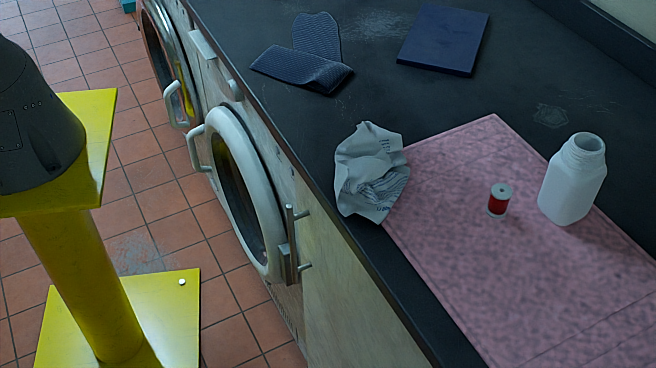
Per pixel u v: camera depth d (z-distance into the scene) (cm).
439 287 77.3
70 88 250.4
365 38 115.2
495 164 91.9
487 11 121.2
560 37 115.0
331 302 112.8
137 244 196.2
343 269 98.9
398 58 109.0
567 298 76.1
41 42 272.7
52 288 183.7
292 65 108.5
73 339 172.2
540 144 95.4
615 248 81.2
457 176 90.3
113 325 155.4
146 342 171.4
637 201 87.3
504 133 96.5
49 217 123.4
